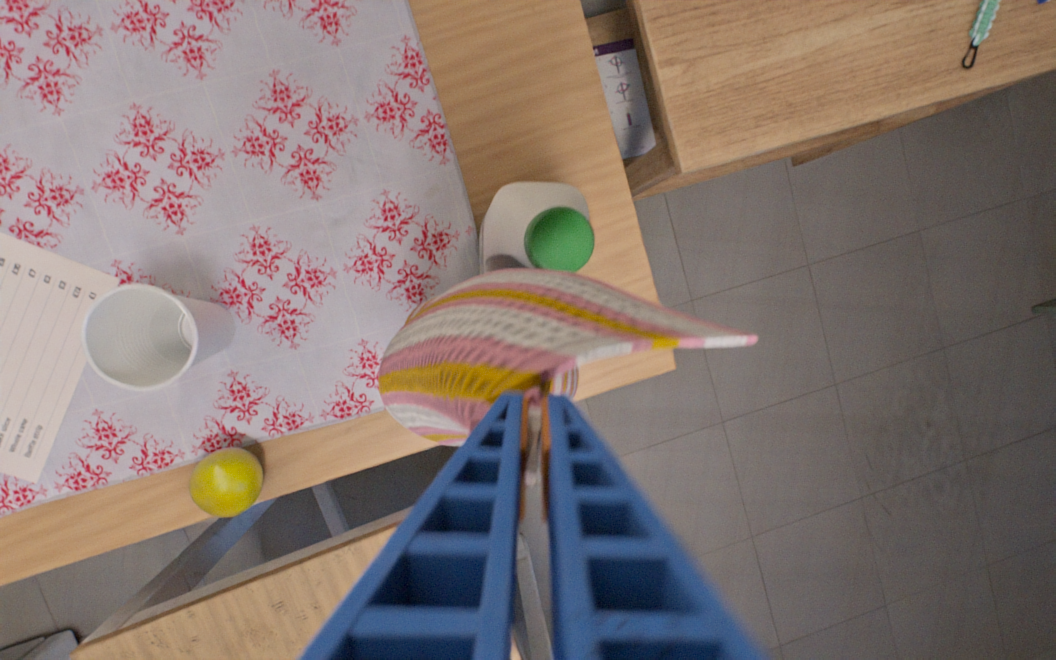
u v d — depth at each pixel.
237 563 1.284
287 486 0.544
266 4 0.505
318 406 0.541
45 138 0.490
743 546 1.456
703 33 0.563
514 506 0.064
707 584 0.051
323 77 0.517
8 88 0.483
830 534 1.488
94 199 0.499
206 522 1.267
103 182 0.499
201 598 0.521
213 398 0.527
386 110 0.527
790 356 1.429
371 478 1.309
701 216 1.365
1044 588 1.597
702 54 0.564
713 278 1.383
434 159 0.536
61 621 1.242
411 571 0.056
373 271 0.537
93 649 0.501
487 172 0.545
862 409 1.470
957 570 1.552
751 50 0.571
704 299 1.384
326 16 0.513
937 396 1.497
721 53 0.567
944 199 1.451
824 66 0.583
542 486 0.086
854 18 0.583
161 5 0.494
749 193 1.377
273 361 0.532
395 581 0.053
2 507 0.510
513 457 0.077
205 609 0.511
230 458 0.482
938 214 1.452
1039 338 1.525
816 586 1.496
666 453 1.405
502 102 0.541
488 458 0.077
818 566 1.491
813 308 1.426
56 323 0.502
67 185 0.495
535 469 0.096
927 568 1.538
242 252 0.520
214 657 0.516
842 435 1.468
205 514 0.536
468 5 0.530
